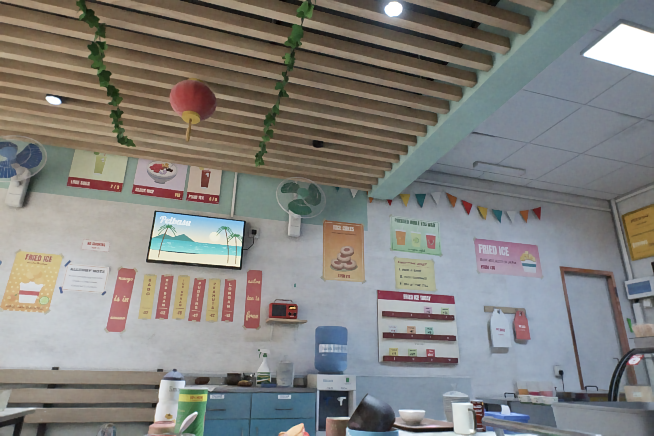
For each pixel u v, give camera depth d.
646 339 2.794
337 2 2.002
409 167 3.494
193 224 3.448
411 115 2.887
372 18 2.088
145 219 3.429
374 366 3.592
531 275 4.397
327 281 3.716
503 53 2.299
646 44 2.684
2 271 3.018
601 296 4.677
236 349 3.311
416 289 3.948
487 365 3.909
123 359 3.061
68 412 2.817
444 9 2.029
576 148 3.977
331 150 3.334
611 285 4.696
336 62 2.457
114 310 3.146
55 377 2.859
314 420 2.906
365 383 3.519
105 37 2.135
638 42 2.670
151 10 2.064
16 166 3.055
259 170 3.735
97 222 3.313
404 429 1.751
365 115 2.959
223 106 2.821
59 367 2.932
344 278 3.771
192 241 3.401
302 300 3.594
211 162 3.626
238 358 3.293
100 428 2.662
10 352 2.877
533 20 2.122
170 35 2.218
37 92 2.784
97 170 3.437
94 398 2.885
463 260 4.210
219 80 2.550
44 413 2.778
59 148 3.412
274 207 3.796
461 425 1.654
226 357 3.270
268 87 2.618
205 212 3.595
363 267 3.861
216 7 2.508
